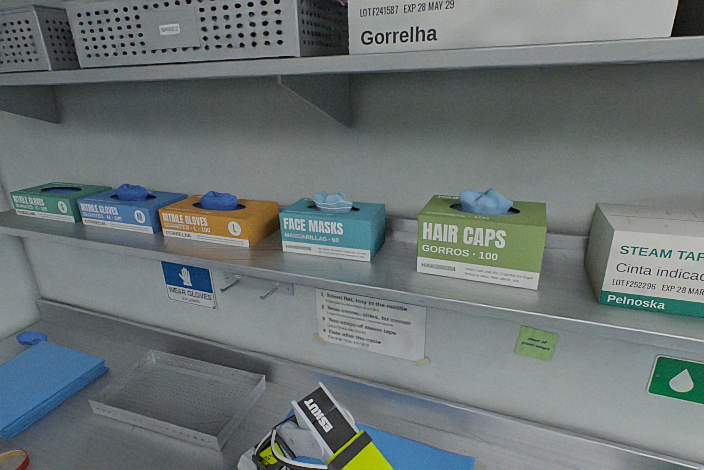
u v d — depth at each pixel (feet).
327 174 3.161
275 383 4.093
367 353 3.632
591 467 3.081
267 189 3.422
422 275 2.366
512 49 1.536
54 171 4.381
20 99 3.725
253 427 3.595
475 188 2.775
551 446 3.148
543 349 2.989
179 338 4.425
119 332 4.816
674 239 1.806
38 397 3.816
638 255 1.879
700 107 2.183
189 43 2.110
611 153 2.408
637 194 2.431
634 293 1.943
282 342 3.984
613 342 2.787
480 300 2.087
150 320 4.660
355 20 1.752
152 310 4.581
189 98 3.398
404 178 2.939
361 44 1.777
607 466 3.028
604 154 2.423
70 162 4.233
